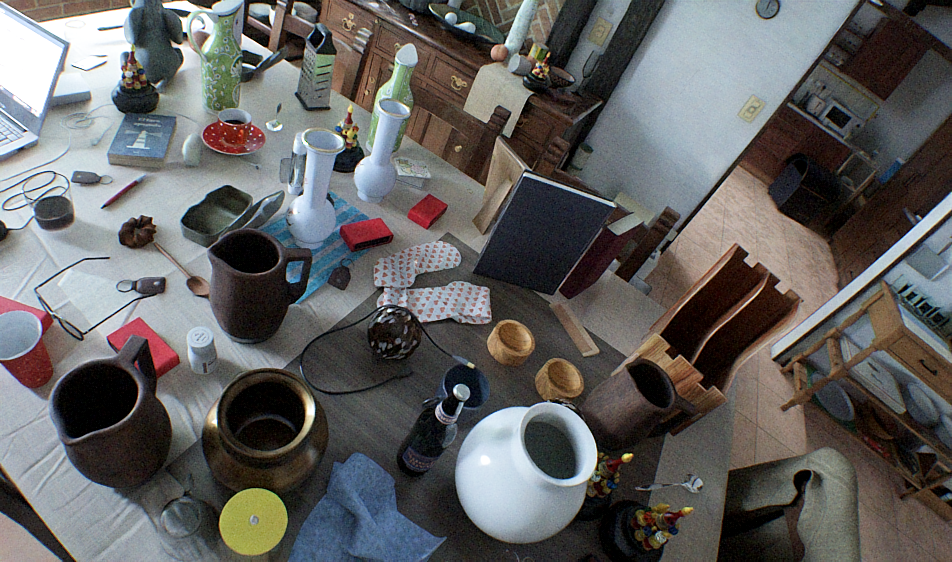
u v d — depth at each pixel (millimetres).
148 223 834
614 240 983
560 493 567
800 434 2233
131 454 482
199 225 884
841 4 1654
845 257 3968
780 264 3619
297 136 947
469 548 651
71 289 702
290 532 587
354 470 650
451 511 681
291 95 1349
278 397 668
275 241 708
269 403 666
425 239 1097
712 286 1001
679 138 2313
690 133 2271
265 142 1149
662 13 2059
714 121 2182
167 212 887
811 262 3935
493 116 1329
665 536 641
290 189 1040
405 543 624
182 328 734
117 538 504
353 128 1135
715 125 2188
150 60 1103
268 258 744
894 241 3216
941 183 3073
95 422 553
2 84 878
